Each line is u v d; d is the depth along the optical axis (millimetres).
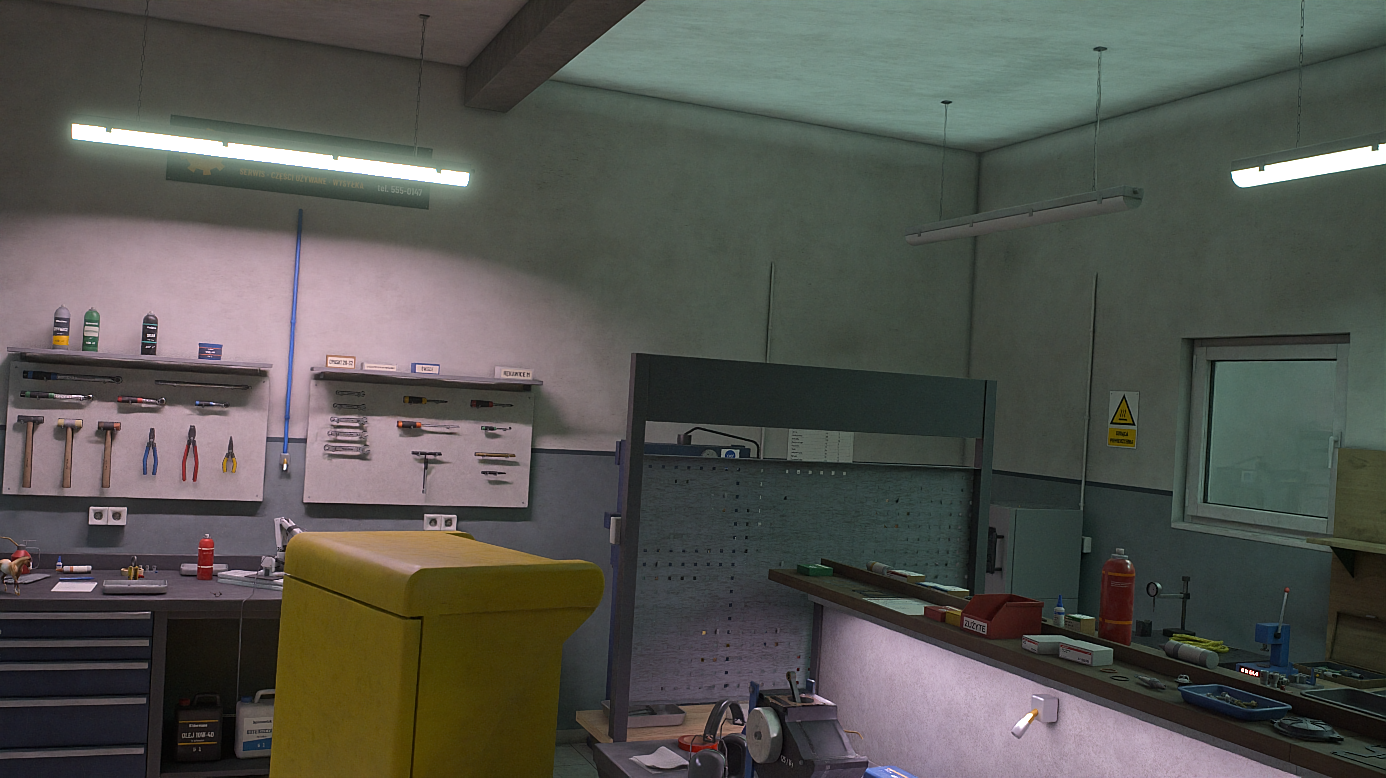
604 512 6138
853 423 3398
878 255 6765
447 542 3840
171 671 5326
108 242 5199
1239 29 4548
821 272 6620
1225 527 5295
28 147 5065
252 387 5416
